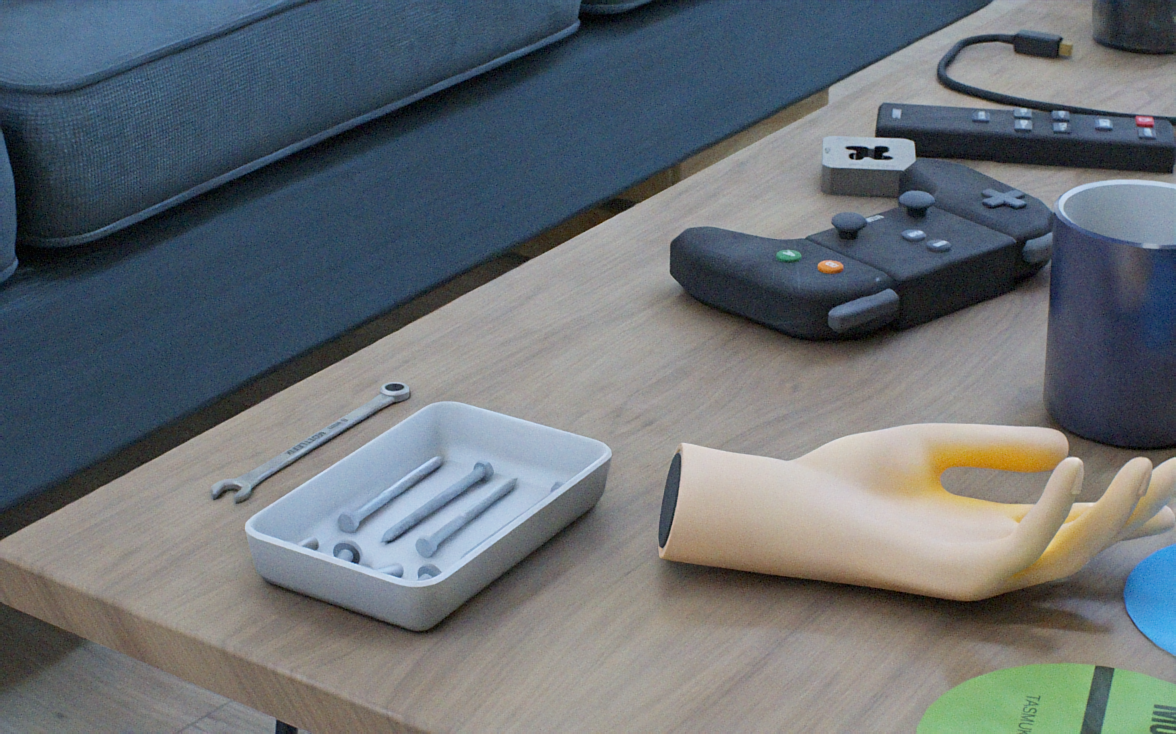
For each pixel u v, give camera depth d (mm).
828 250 1210
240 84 1669
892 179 1357
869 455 978
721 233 1229
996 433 990
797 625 946
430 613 933
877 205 1350
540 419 1108
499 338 1188
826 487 967
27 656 1789
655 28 2074
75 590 972
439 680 910
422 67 1821
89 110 1564
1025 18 1675
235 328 1739
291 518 988
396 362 1163
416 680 909
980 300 1229
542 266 1269
